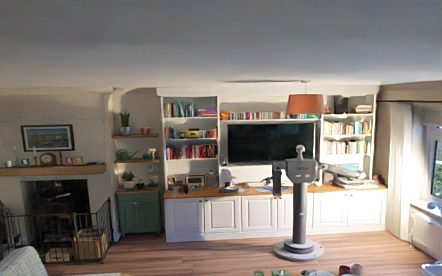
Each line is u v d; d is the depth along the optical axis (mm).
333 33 833
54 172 3683
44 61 1308
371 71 2056
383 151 4431
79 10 583
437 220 3478
